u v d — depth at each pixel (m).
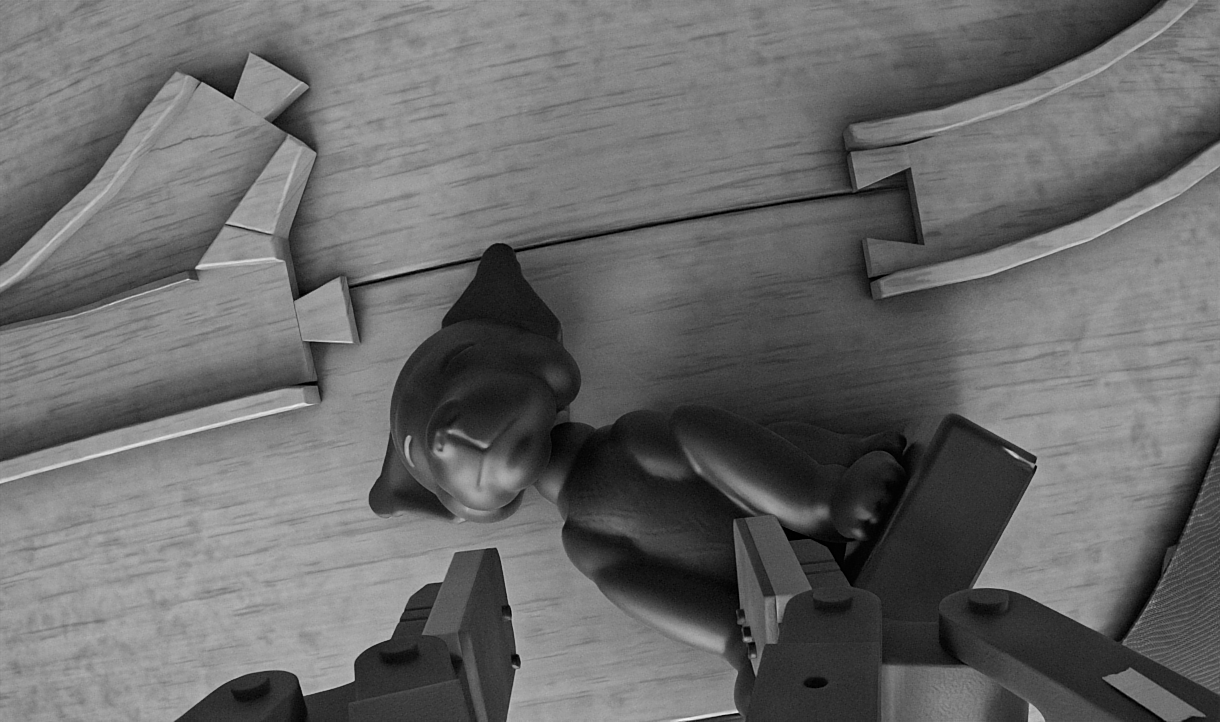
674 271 0.255
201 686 0.282
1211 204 0.247
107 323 0.254
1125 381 0.259
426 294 0.257
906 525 0.187
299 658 0.280
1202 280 0.252
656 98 0.245
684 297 0.257
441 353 0.222
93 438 0.255
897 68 0.242
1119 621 0.274
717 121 0.246
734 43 0.242
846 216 0.251
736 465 0.209
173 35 0.241
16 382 0.257
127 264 0.250
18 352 0.255
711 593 0.216
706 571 0.219
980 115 0.233
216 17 0.240
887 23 0.239
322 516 0.271
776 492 0.209
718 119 0.246
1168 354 0.257
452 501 0.232
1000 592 0.122
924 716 0.124
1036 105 0.238
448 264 0.258
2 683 0.284
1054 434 0.263
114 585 0.276
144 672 0.282
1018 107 0.234
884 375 0.260
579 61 0.243
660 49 0.242
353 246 0.255
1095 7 0.236
